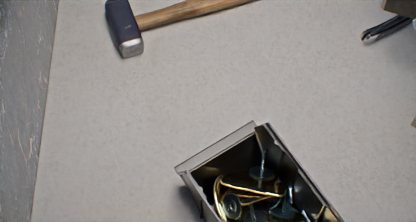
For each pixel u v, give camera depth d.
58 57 1.375
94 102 1.341
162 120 1.327
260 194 1.214
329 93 1.347
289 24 1.402
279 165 1.232
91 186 1.280
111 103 1.340
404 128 1.321
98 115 1.331
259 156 1.266
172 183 1.282
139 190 1.277
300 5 1.417
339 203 1.268
